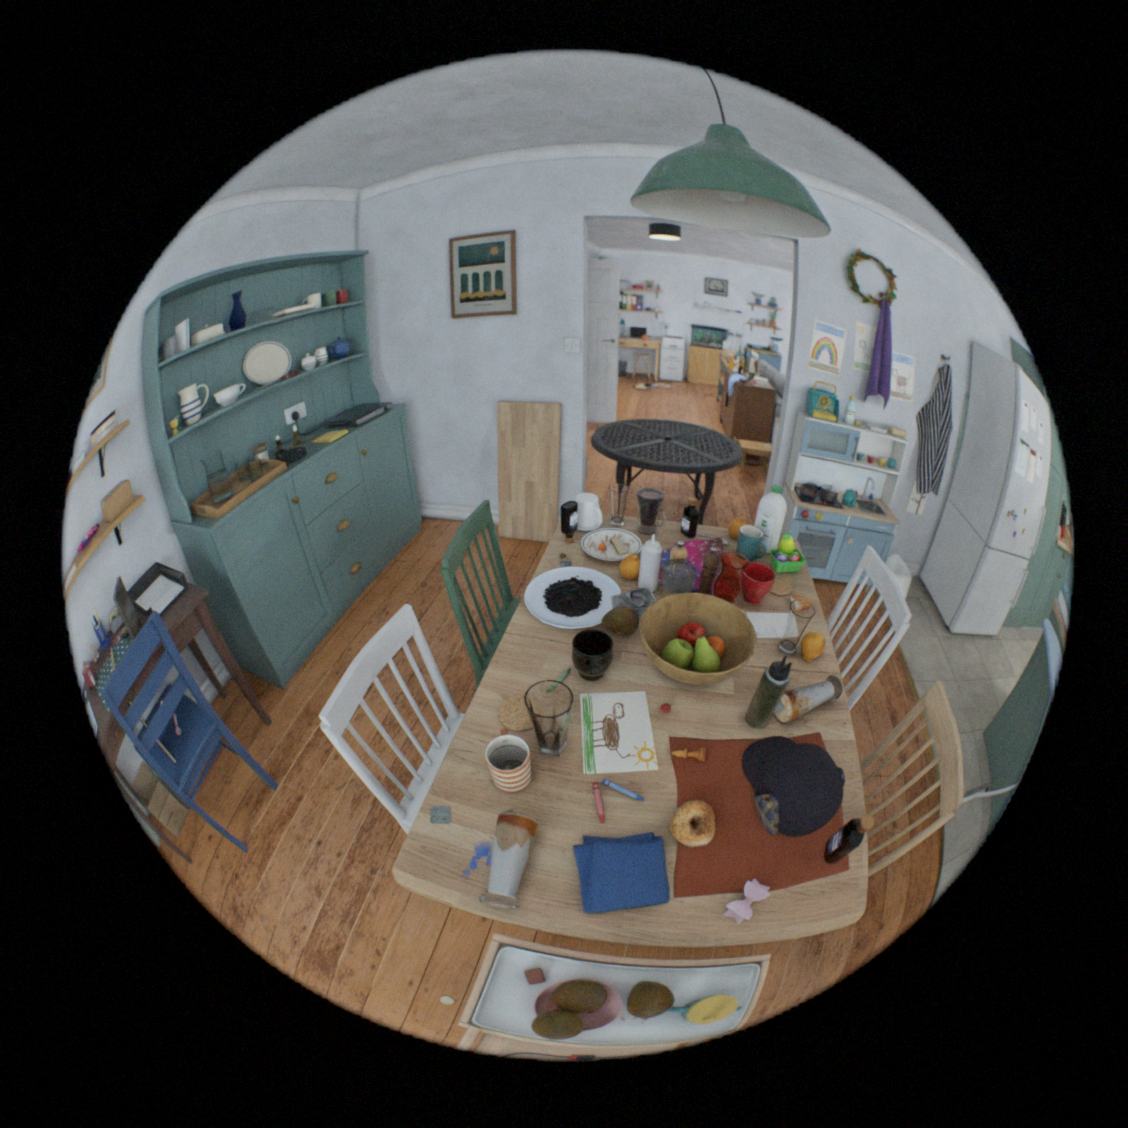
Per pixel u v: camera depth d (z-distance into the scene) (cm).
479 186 187.5
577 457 274.2
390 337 253.3
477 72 57.7
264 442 192.1
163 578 127.3
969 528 186.2
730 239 436.4
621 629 110.0
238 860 98.2
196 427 142.6
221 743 126.4
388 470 255.5
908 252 141.7
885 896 84.5
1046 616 166.1
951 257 121.1
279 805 128.2
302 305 190.2
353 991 62.1
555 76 70.2
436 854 63.8
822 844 60.2
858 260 159.3
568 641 111.9
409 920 99.4
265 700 173.4
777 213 56.6
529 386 255.5
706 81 56.6
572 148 163.0
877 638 207.6
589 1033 31.4
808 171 130.6
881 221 137.3
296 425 214.5
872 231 145.3
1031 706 87.0
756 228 63.1
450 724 122.8
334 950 79.0
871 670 108.1
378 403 247.2
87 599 80.3
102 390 69.1
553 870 62.6
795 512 225.5
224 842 102.6
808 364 207.6
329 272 200.9
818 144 84.9
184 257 87.3
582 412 257.5
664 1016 33.9
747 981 37.6
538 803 74.4
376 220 205.8
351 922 93.0
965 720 145.1
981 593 177.0
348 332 234.7
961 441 193.5
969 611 185.7
